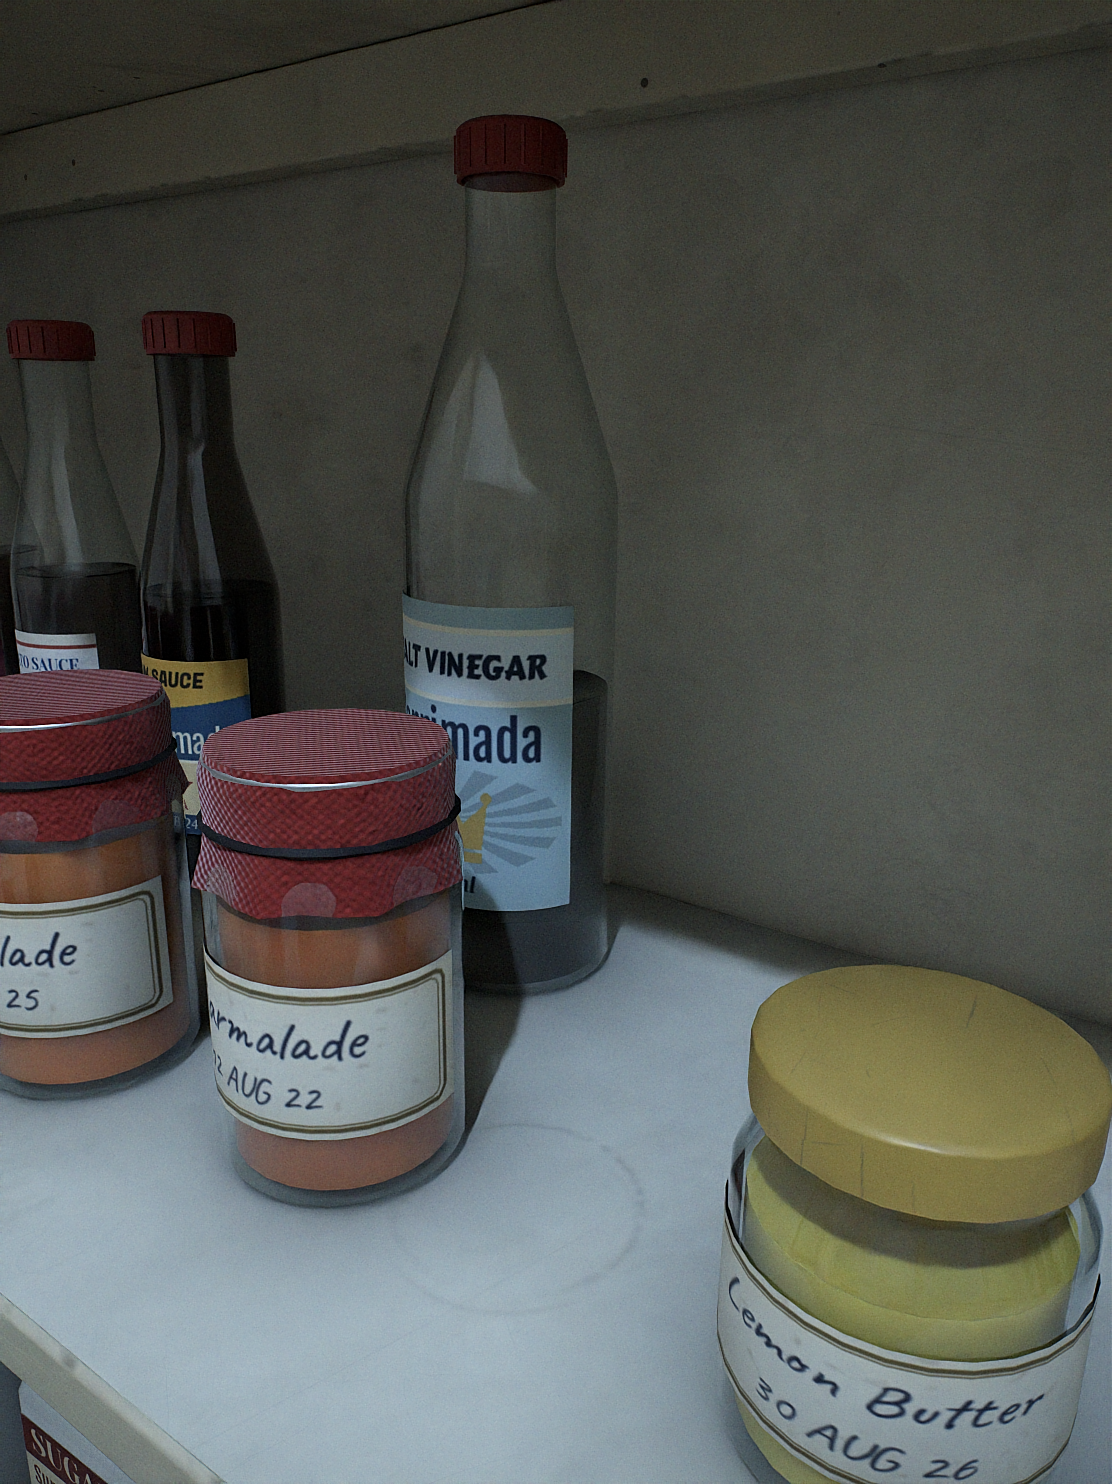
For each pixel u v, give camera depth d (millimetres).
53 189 596
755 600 434
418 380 508
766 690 440
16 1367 264
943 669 398
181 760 473
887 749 417
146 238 594
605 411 454
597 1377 243
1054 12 315
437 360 499
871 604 408
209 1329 255
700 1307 262
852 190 379
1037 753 385
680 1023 385
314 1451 225
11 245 666
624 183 427
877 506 398
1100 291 343
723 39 371
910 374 381
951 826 409
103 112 559
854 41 347
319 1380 242
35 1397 560
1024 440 365
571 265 448
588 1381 242
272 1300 263
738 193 402
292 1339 252
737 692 448
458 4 411
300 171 508
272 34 446
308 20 430
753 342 411
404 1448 226
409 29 438
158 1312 259
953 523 384
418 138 451
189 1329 255
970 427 374
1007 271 357
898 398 385
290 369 554
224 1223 288
